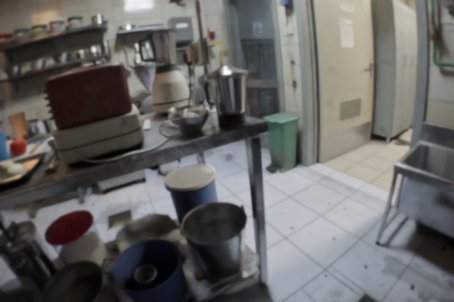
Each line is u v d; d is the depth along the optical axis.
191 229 0.941
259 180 0.747
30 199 0.383
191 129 0.604
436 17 0.801
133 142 0.532
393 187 0.918
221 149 2.893
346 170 1.958
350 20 1.858
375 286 0.818
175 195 1.062
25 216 1.605
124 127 0.508
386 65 2.121
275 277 1.002
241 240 0.832
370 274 0.892
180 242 1.033
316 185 1.794
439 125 0.956
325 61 1.836
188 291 0.811
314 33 1.760
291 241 1.235
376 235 1.132
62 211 1.709
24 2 1.499
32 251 0.727
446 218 0.695
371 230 1.182
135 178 2.101
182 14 2.493
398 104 2.238
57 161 0.530
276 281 0.977
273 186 1.876
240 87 0.634
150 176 2.320
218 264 0.820
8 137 1.686
